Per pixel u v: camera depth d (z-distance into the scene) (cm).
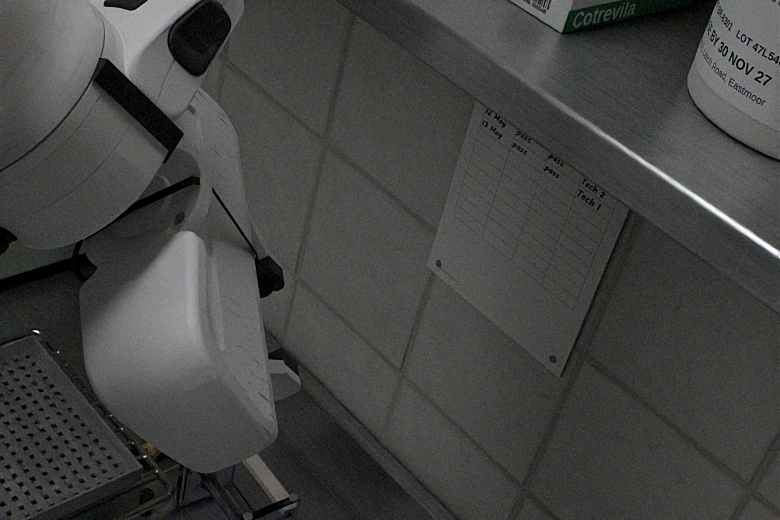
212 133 55.6
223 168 54.9
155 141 43.6
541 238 84.8
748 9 50.2
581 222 81.5
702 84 53.5
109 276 46.3
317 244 106.2
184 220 47.3
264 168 109.1
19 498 99.6
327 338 109.2
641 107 53.1
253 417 45.1
